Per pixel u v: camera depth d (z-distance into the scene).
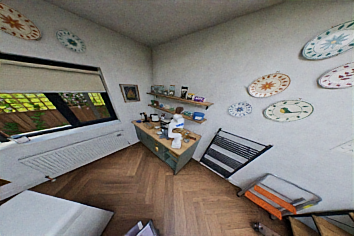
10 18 0.626
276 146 0.865
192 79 1.151
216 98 1.051
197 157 1.796
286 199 1.010
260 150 0.974
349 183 0.667
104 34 0.975
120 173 1.465
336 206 0.765
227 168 1.395
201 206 1.138
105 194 1.182
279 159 0.894
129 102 1.580
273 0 0.541
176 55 1.157
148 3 0.629
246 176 1.229
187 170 1.610
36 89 0.889
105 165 1.582
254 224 0.982
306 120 0.675
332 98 0.568
